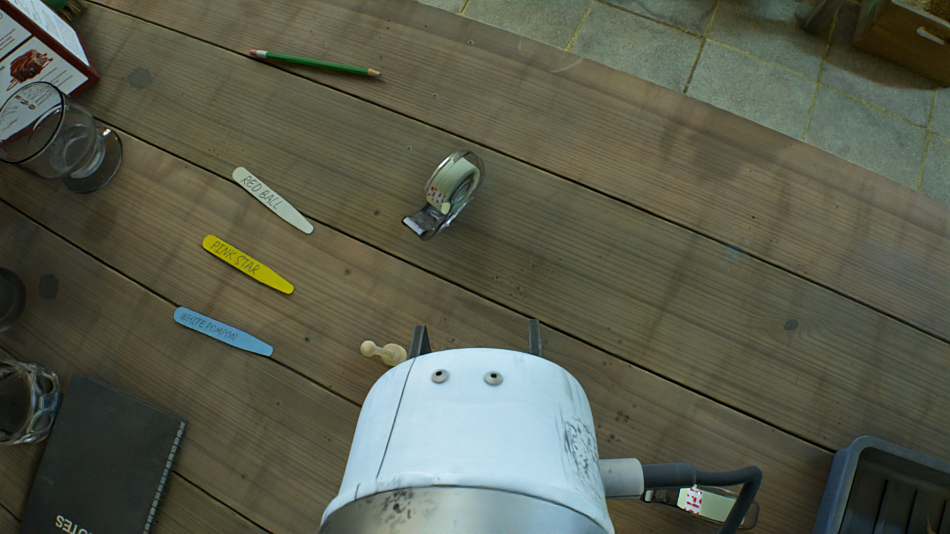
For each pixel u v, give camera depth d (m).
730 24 1.470
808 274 0.493
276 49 0.613
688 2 1.499
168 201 0.574
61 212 0.584
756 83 1.415
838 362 0.469
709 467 0.458
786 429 0.460
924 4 1.398
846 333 0.475
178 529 0.482
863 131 1.352
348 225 0.547
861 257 0.493
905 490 0.432
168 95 0.611
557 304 0.508
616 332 0.496
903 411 0.452
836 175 0.516
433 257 0.530
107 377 0.527
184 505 0.488
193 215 0.566
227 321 0.532
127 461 0.491
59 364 0.536
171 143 0.593
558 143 0.550
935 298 0.475
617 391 0.482
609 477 0.137
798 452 0.453
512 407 0.137
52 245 0.574
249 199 0.565
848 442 0.450
